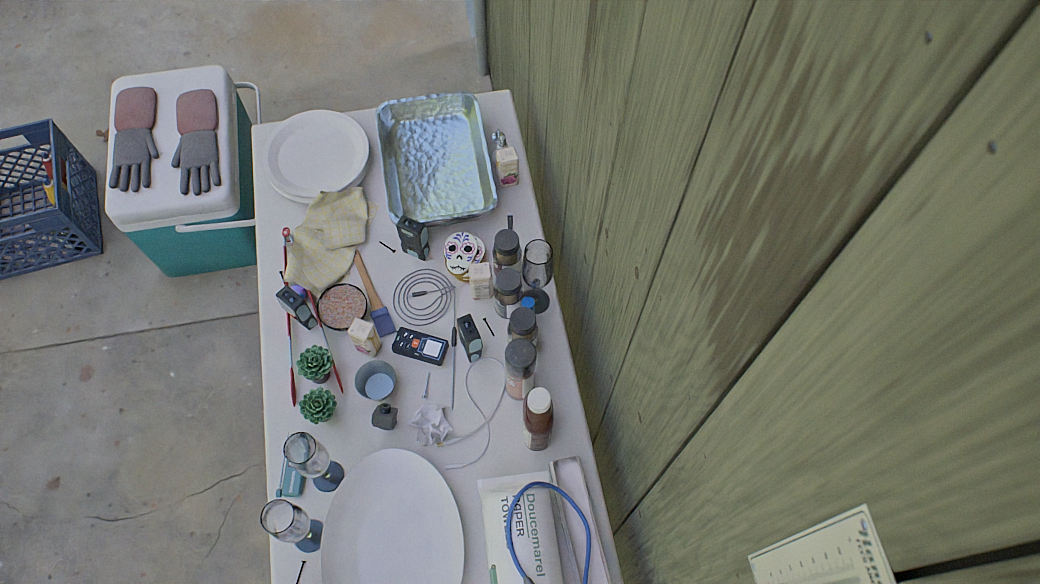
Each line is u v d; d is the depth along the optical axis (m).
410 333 1.534
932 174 0.405
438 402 1.499
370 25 2.890
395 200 1.646
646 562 1.370
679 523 1.080
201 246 2.286
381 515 1.399
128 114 2.183
